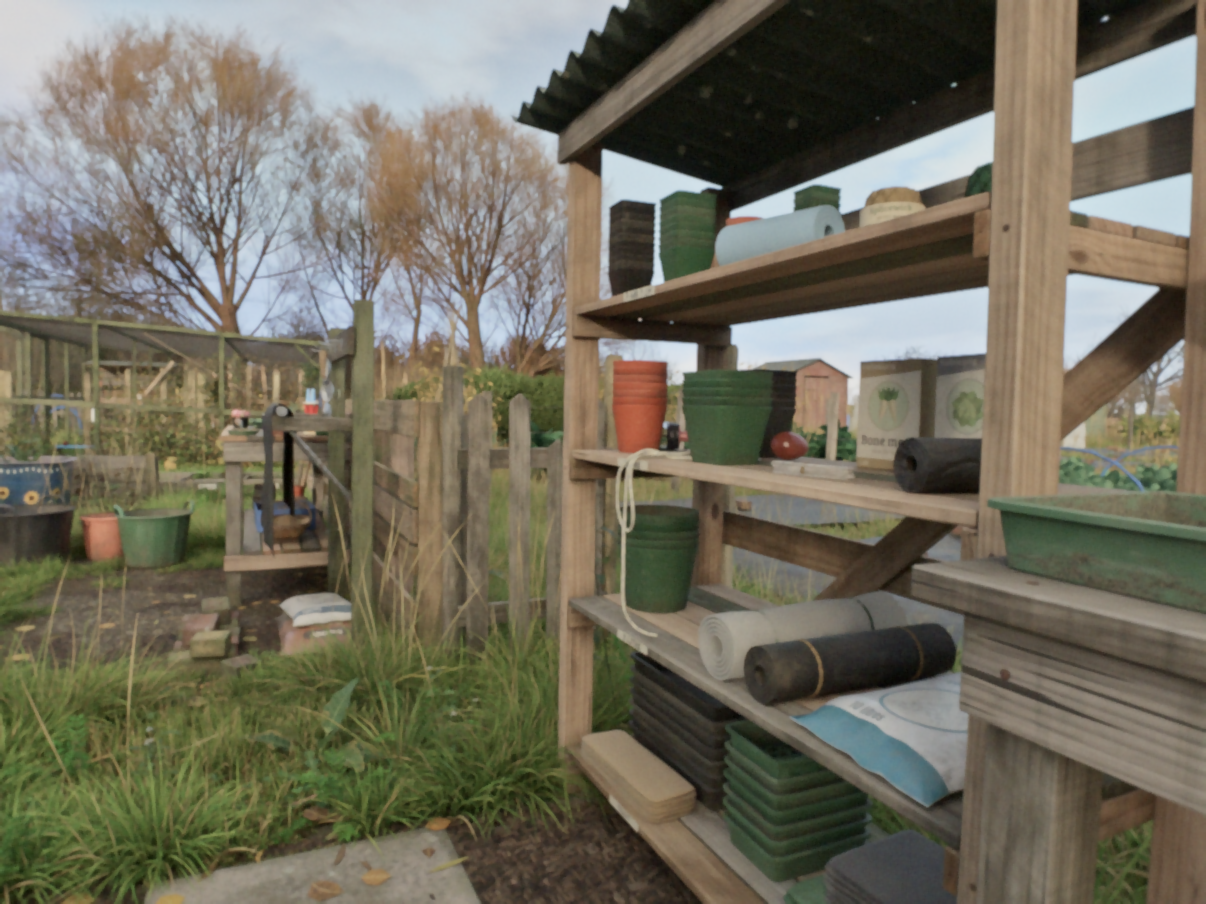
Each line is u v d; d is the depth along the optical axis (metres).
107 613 3.319
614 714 2.077
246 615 3.351
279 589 3.831
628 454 1.671
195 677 2.568
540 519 6.026
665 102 1.620
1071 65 0.765
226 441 3.431
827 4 1.202
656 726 1.748
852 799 1.364
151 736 2.036
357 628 2.678
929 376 1.294
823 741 1.052
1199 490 0.927
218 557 4.491
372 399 2.659
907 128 1.440
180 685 2.492
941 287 1.284
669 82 1.346
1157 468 8.853
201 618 2.867
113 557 4.392
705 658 1.317
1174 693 0.451
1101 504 0.658
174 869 1.511
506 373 13.547
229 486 3.463
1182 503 0.676
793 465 1.213
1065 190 0.770
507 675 2.485
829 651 1.201
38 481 5.017
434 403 2.631
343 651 2.631
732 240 1.285
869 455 1.385
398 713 2.292
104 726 2.080
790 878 1.325
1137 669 0.471
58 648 2.836
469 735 1.919
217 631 2.689
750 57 1.380
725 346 1.982
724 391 1.360
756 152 1.833
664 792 1.529
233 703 2.297
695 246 1.473
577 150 1.717
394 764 1.925
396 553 2.915
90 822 1.572
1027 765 0.562
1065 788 0.547
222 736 2.057
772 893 1.287
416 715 2.270
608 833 1.688
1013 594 0.530
